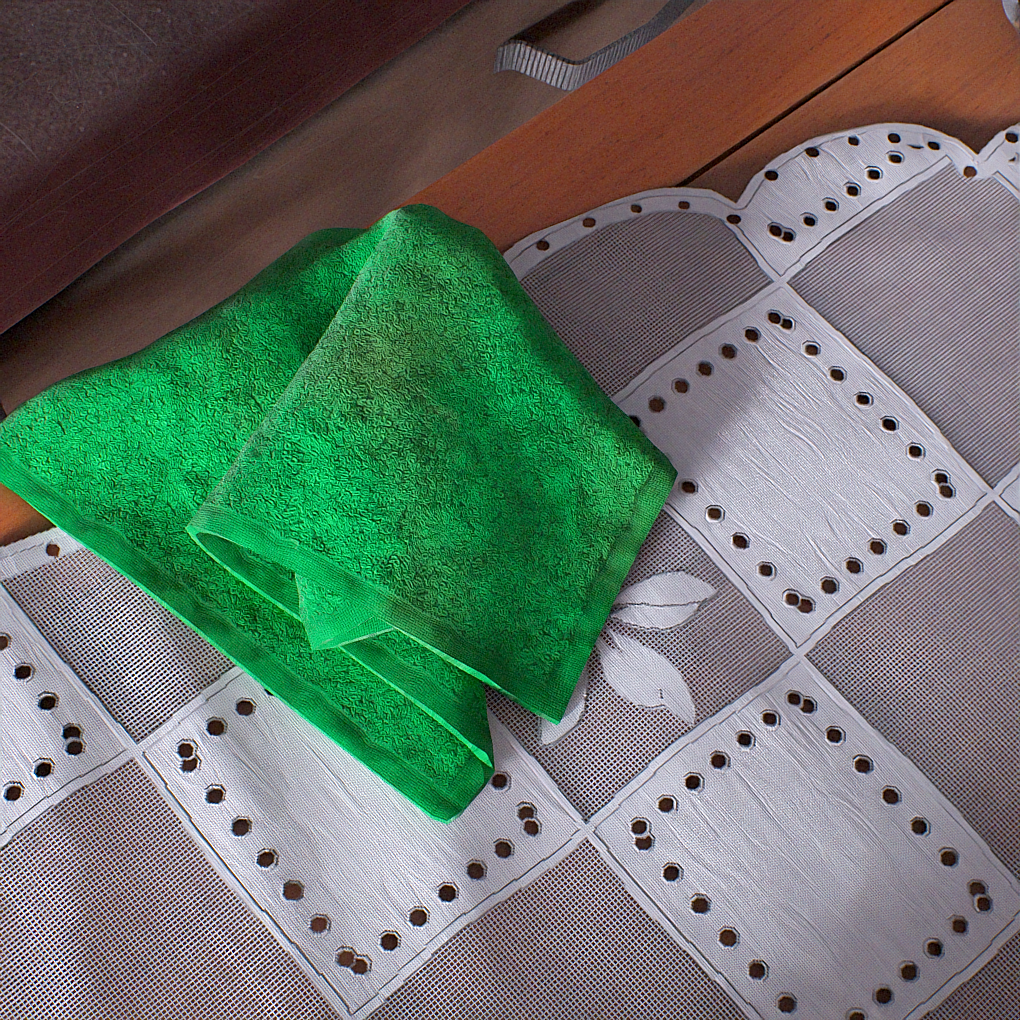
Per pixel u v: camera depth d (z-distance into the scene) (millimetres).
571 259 707
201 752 614
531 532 639
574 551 645
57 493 643
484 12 1102
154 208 964
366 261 650
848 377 692
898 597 661
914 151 734
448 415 630
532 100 1238
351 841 607
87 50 884
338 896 600
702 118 736
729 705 634
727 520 663
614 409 658
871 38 759
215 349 647
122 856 599
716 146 732
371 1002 587
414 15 1010
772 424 681
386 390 624
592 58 1152
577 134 729
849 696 645
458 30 1095
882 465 677
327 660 627
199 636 634
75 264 944
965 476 679
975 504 675
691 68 746
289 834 606
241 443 645
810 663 646
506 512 635
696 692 641
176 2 899
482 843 609
